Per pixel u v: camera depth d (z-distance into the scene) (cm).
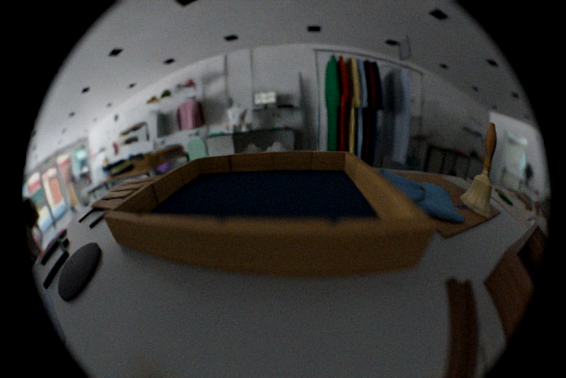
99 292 6.2
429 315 6.0
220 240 9.4
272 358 5.7
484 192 12.5
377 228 8.4
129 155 289.5
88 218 17.5
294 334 7.0
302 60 214.8
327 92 135.4
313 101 252.2
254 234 8.9
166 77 223.7
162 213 17.9
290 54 210.0
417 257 9.2
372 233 8.3
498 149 156.6
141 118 267.6
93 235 13.0
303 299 9.1
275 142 273.5
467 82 113.1
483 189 12.7
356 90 103.2
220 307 8.4
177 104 257.0
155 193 19.6
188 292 9.1
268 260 9.9
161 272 10.3
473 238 10.4
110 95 149.6
